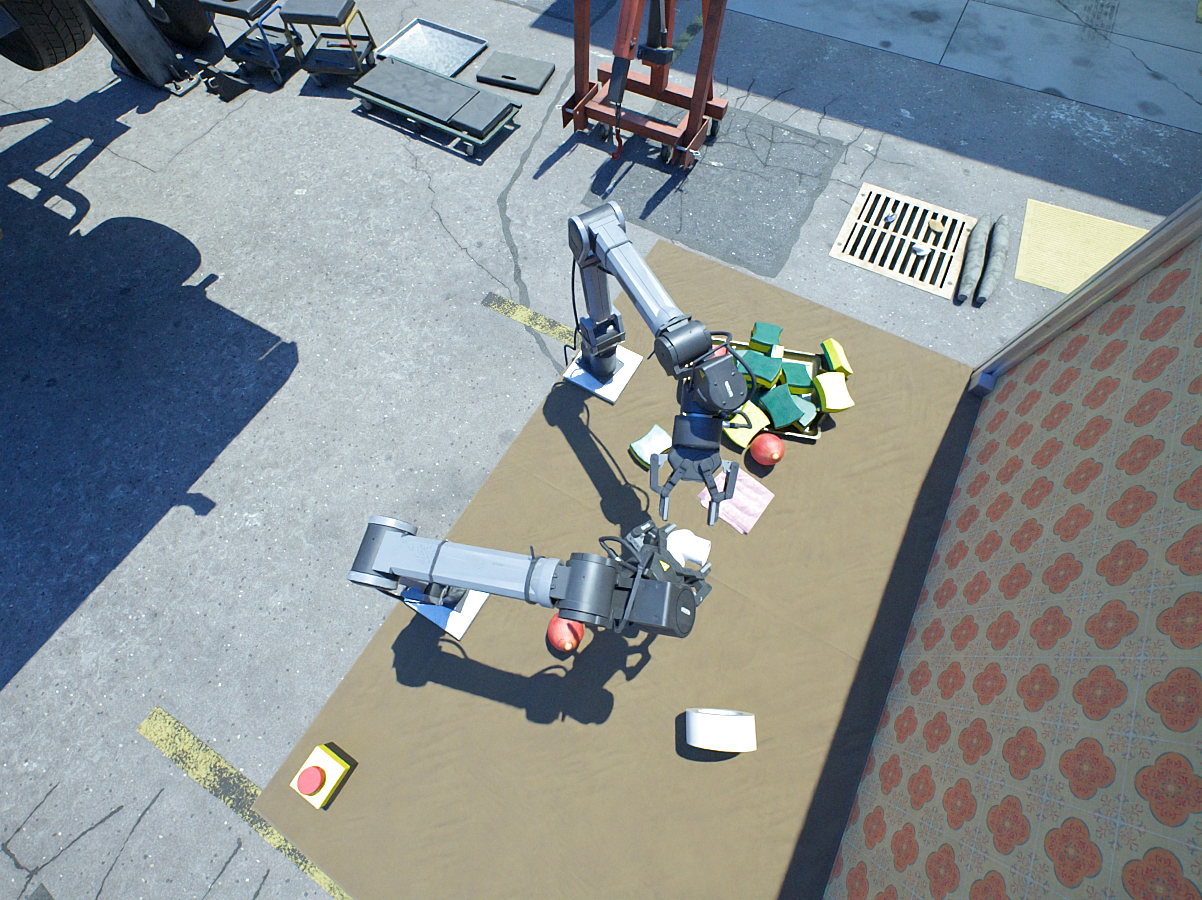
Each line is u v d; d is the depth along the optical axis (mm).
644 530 704
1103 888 441
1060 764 535
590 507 1063
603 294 965
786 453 1102
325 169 2772
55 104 3082
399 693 925
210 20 2921
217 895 1473
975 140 2734
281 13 2751
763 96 2937
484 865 817
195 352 2283
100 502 1993
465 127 2696
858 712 894
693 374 686
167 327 2346
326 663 1726
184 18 2978
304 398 2167
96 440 2108
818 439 1114
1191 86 2875
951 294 2305
